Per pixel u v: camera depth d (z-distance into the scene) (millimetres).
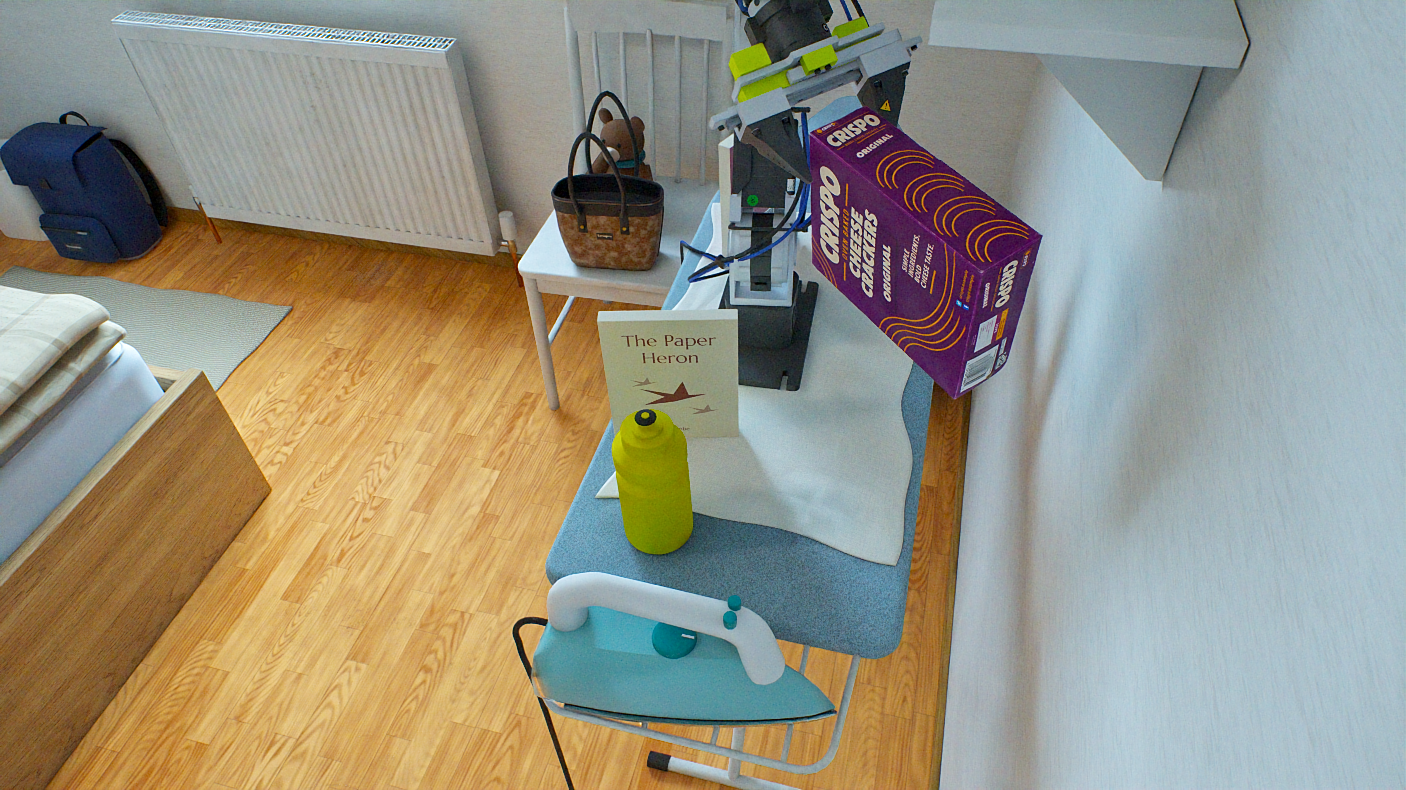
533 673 844
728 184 1236
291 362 2527
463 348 2544
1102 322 890
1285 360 451
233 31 2318
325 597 1981
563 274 2020
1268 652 418
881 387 1134
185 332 2628
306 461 2264
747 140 804
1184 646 525
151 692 1836
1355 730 337
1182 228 668
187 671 1866
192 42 2371
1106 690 669
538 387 2422
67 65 2712
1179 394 611
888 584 934
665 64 2210
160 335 2622
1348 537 364
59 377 1644
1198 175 650
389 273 2802
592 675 830
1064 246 1201
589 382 2429
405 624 1927
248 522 2135
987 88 2047
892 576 940
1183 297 638
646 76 2245
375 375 2478
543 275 2030
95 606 1749
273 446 2304
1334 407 393
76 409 1693
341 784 1691
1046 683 875
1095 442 835
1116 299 845
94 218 2765
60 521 1645
